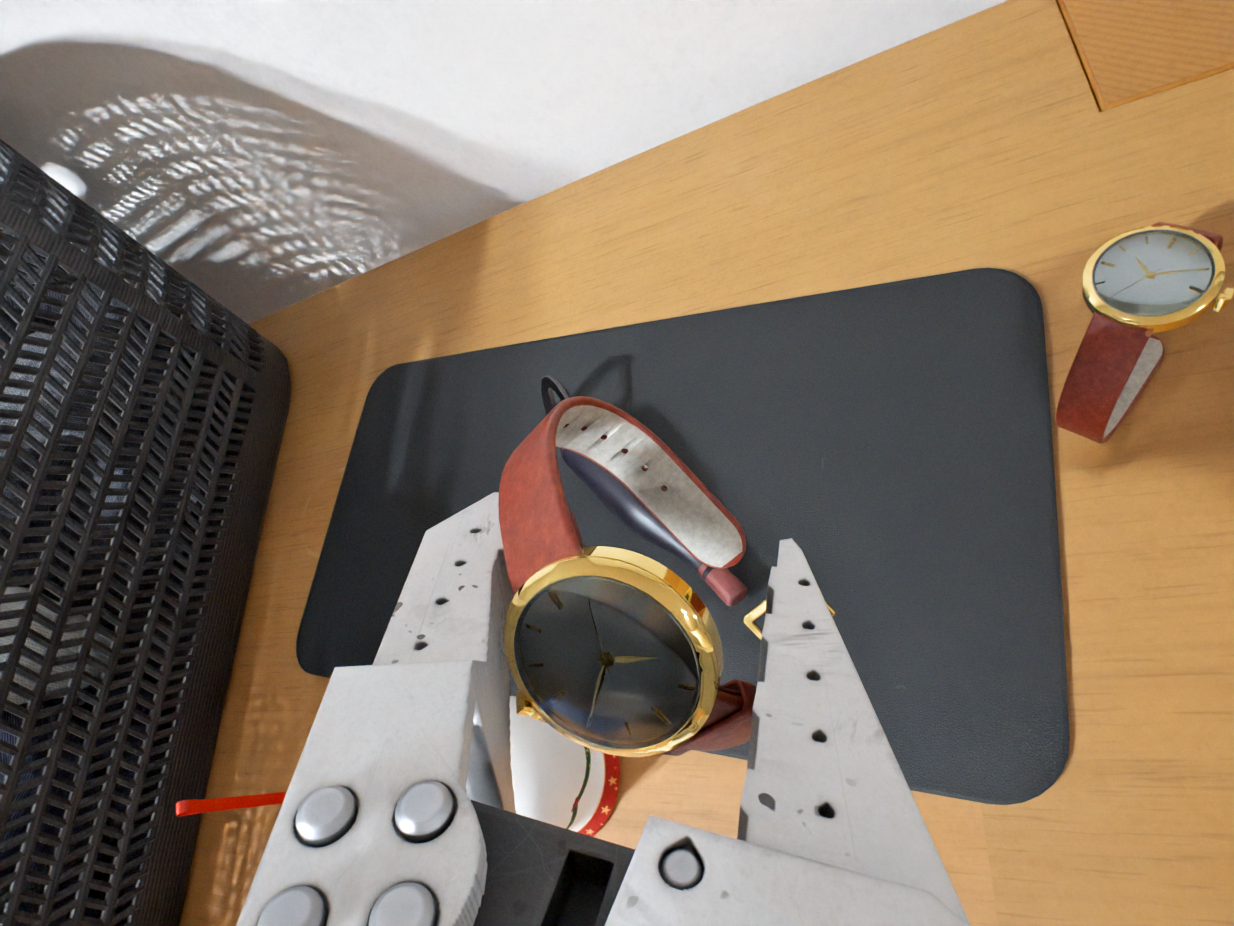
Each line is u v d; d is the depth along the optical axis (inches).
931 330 11.18
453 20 14.84
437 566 4.57
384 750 2.87
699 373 13.22
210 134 17.82
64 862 13.06
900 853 2.76
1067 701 8.50
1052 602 8.97
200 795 15.80
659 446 6.06
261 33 15.19
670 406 13.29
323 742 2.92
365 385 18.95
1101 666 8.54
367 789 2.72
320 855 2.51
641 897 2.45
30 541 17.07
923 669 9.46
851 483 10.94
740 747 10.32
